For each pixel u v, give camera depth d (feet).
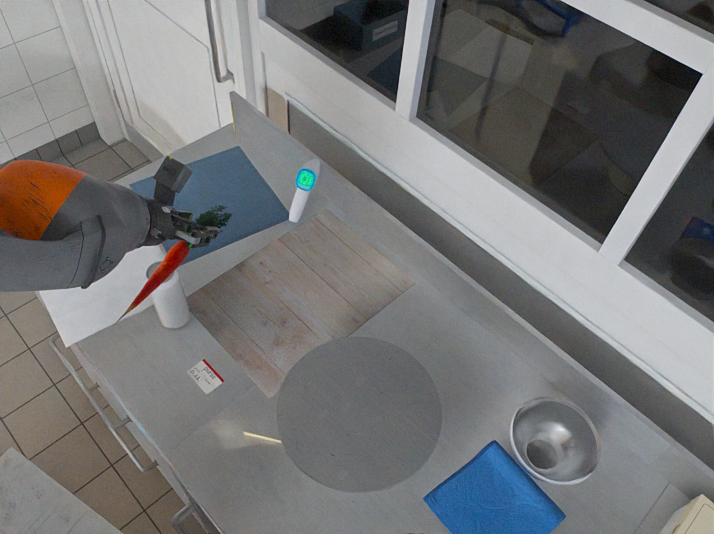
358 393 3.593
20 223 2.287
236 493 3.577
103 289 4.394
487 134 4.121
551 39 12.304
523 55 3.559
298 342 4.221
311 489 3.621
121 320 4.247
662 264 4.278
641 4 2.832
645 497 3.715
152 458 5.407
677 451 3.573
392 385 3.639
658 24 2.793
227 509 3.518
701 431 4.039
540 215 4.026
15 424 6.727
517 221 4.221
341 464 3.326
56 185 2.327
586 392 3.916
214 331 4.231
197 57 6.355
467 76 3.971
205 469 3.652
